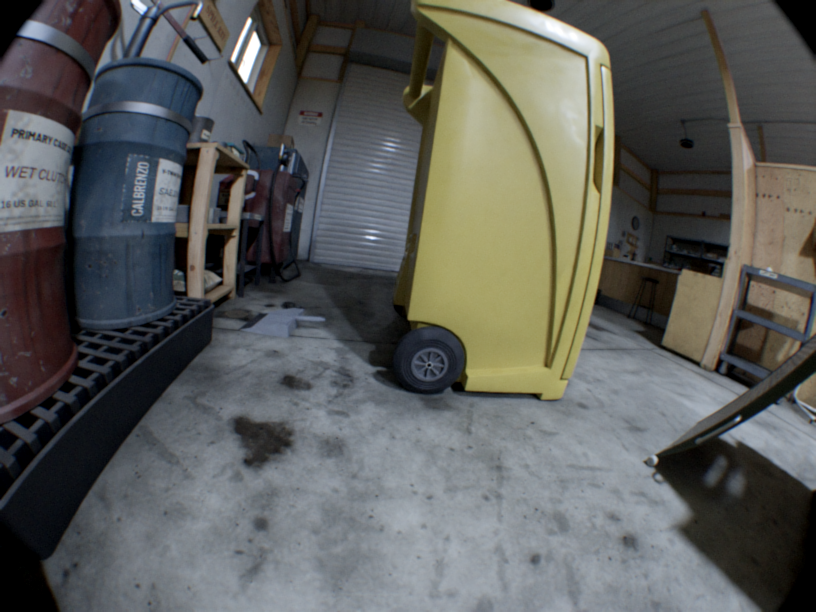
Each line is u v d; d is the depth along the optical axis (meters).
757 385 0.407
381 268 3.518
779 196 0.836
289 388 0.679
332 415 0.611
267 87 1.787
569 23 1.813
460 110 0.616
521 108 0.601
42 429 0.127
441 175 0.661
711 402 0.824
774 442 0.396
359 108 2.924
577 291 0.724
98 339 0.362
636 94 2.553
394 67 2.734
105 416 0.265
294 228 2.609
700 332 1.443
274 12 1.191
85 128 0.253
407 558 0.294
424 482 0.455
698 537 0.225
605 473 0.477
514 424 0.677
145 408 0.403
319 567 0.255
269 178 1.617
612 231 4.505
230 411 0.524
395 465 0.490
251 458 0.418
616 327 2.449
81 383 0.235
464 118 0.622
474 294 0.743
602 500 0.397
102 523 0.152
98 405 0.249
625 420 0.708
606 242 4.405
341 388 0.736
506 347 0.789
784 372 0.239
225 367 0.692
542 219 0.701
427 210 0.682
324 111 2.853
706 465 0.425
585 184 0.659
